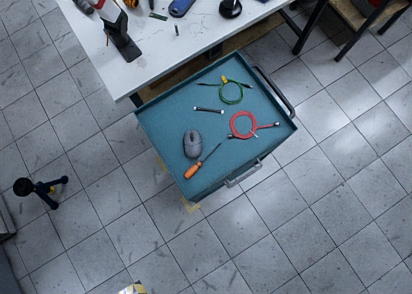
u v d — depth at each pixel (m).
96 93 1.841
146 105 0.929
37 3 2.055
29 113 1.839
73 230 1.641
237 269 1.538
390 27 1.830
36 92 1.873
